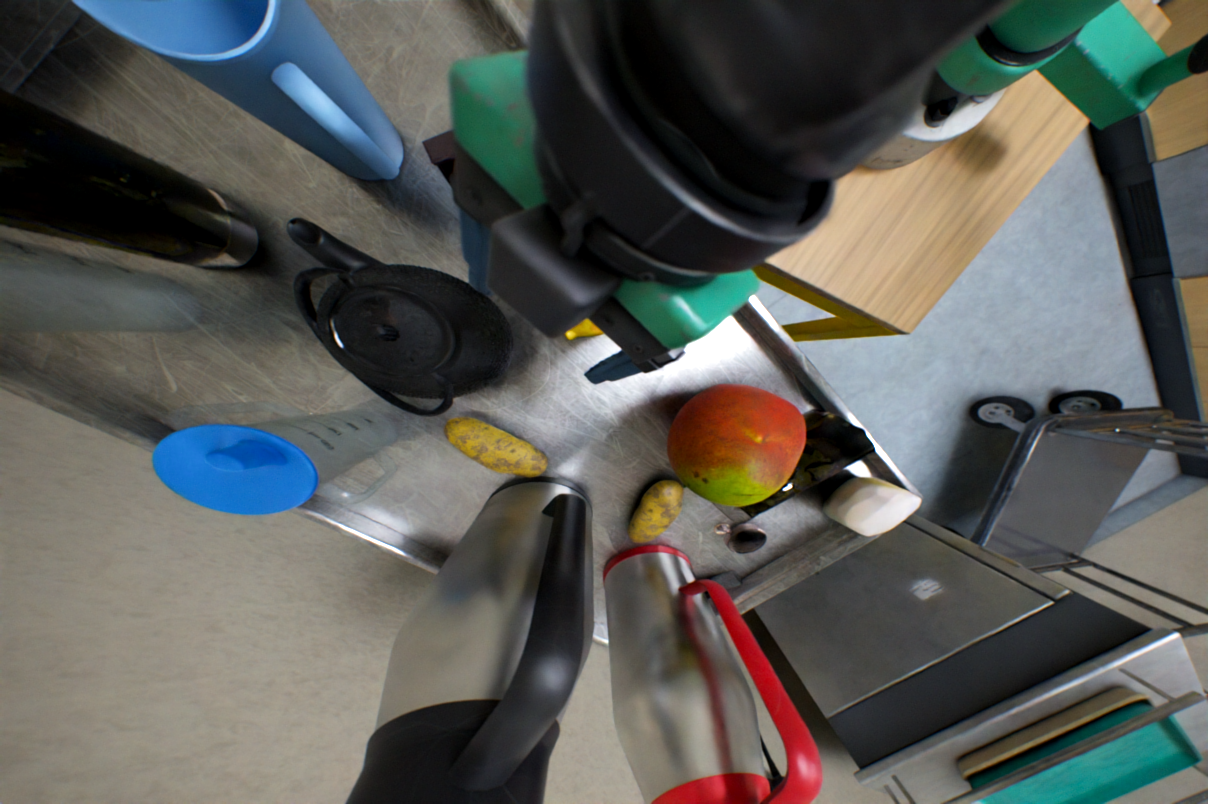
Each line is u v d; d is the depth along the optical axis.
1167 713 0.384
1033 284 1.218
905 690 0.526
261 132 0.186
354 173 0.192
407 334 0.166
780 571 0.373
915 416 1.390
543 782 0.112
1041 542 1.405
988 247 1.137
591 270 0.064
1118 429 1.095
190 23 0.132
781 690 0.180
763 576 0.381
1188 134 0.889
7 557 0.186
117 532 0.224
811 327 0.536
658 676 0.211
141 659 0.188
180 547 0.240
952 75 0.231
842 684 0.580
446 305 0.170
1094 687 0.441
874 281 0.363
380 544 0.282
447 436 0.246
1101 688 0.446
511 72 0.052
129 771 0.159
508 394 0.266
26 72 0.165
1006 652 0.494
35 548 0.196
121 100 0.174
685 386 0.285
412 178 0.203
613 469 0.308
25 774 0.143
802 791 0.143
